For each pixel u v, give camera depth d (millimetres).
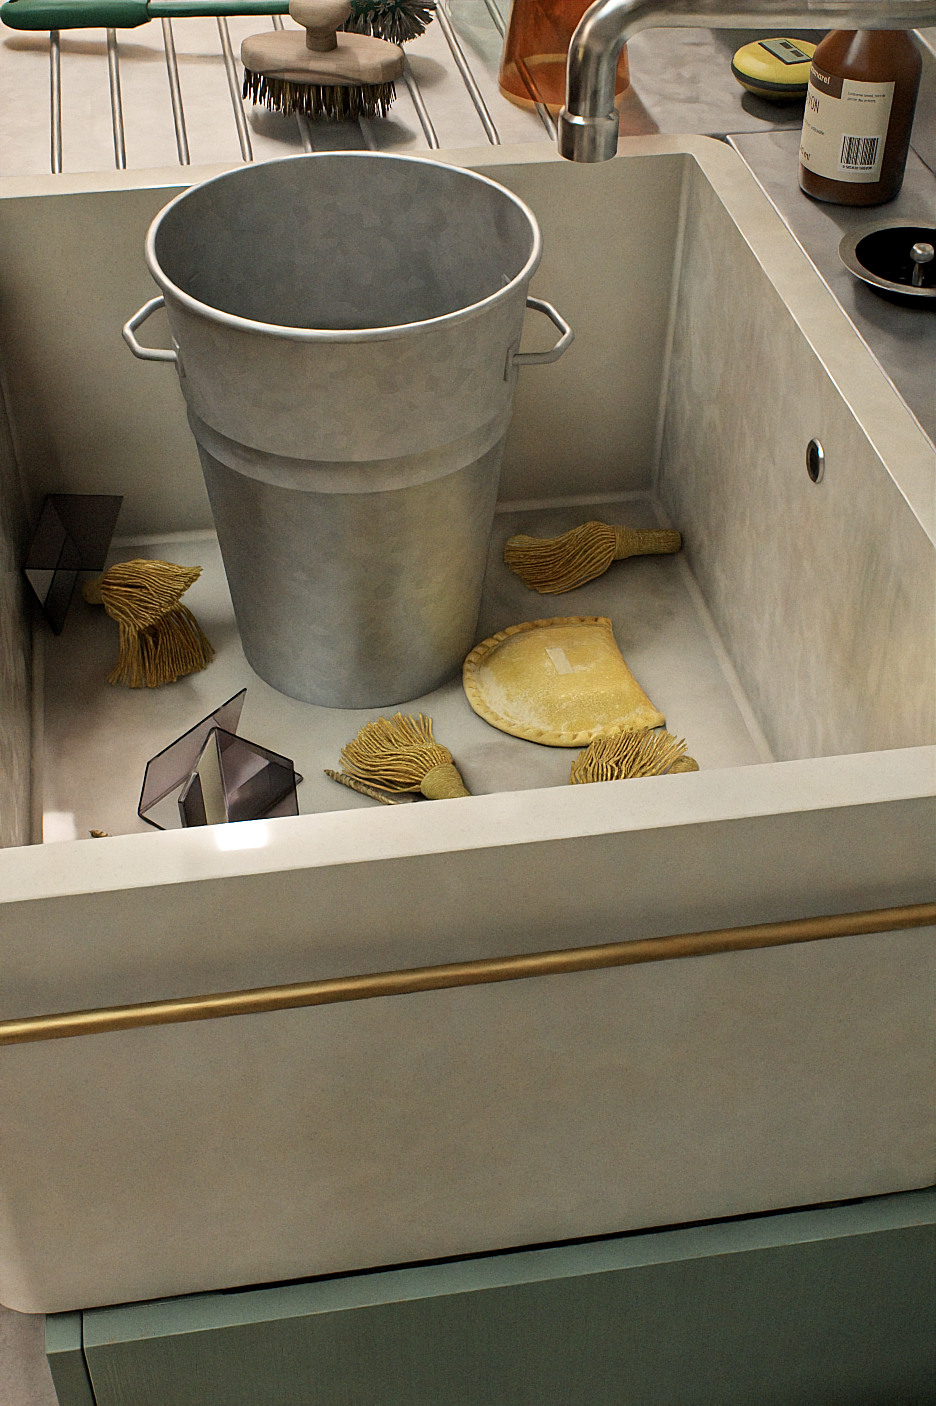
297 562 1136
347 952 776
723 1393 1047
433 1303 937
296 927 760
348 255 1212
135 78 1342
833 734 1071
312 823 756
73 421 1296
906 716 960
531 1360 989
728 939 787
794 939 792
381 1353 960
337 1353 952
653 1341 997
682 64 1368
